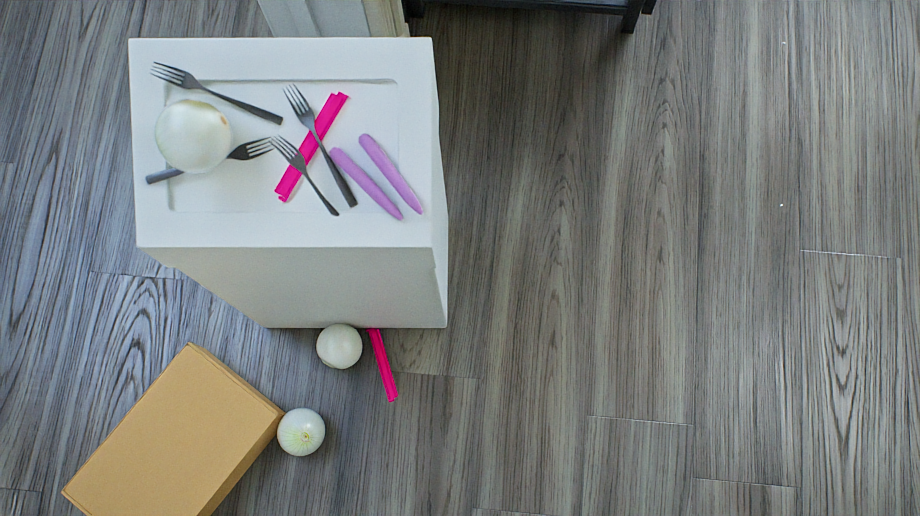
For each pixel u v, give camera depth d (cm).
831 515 135.9
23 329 145.4
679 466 138.2
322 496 137.7
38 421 141.4
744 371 142.0
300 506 137.3
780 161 151.4
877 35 157.5
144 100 90.5
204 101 91.2
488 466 138.6
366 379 142.5
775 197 149.7
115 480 130.9
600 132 153.3
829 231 148.0
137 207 91.8
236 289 114.3
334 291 115.3
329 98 90.9
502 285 146.3
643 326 144.1
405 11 158.2
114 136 154.4
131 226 149.9
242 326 145.1
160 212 91.8
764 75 155.8
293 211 92.3
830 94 154.6
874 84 155.0
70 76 157.6
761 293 145.3
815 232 148.0
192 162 85.3
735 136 152.8
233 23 160.0
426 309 127.6
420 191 91.2
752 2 159.6
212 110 85.9
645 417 140.2
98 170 152.7
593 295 145.6
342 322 138.9
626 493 137.2
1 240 149.6
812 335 143.4
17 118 155.5
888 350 142.5
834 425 139.5
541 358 143.0
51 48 159.1
